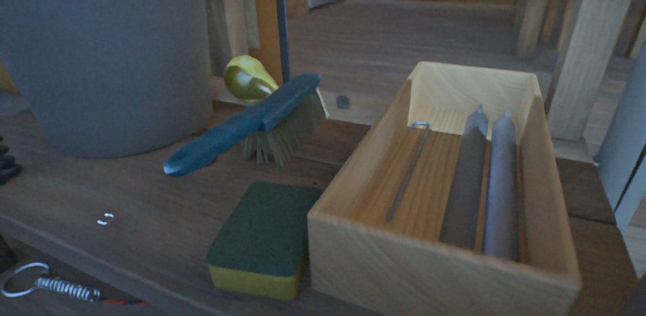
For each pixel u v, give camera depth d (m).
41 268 0.533
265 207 0.286
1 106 1.112
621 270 0.263
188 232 0.309
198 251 0.289
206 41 0.463
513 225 0.287
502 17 2.319
